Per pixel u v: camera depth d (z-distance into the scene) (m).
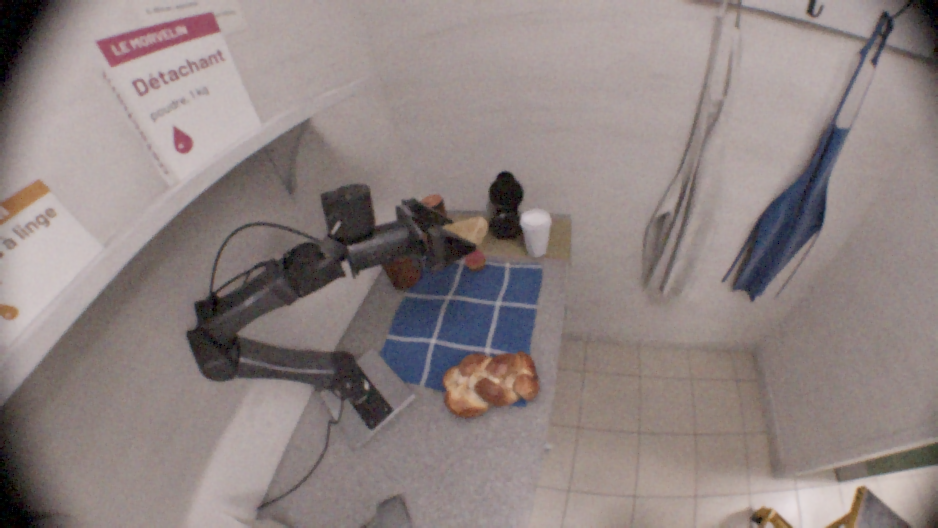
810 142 0.502
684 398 1.261
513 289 0.813
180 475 0.289
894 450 0.323
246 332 0.484
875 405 0.417
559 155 0.881
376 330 0.787
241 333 0.471
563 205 1.022
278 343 0.569
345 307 0.804
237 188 0.434
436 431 0.569
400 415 0.604
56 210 0.102
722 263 0.970
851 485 0.587
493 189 0.974
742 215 0.791
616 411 1.315
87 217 0.177
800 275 0.840
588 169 0.887
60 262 0.110
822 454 0.582
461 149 0.955
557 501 1.067
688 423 1.165
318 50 0.531
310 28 0.481
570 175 0.924
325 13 0.503
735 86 0.486
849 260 0.616
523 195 0.963
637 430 1.219
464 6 0.583
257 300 0.336
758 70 0.452
